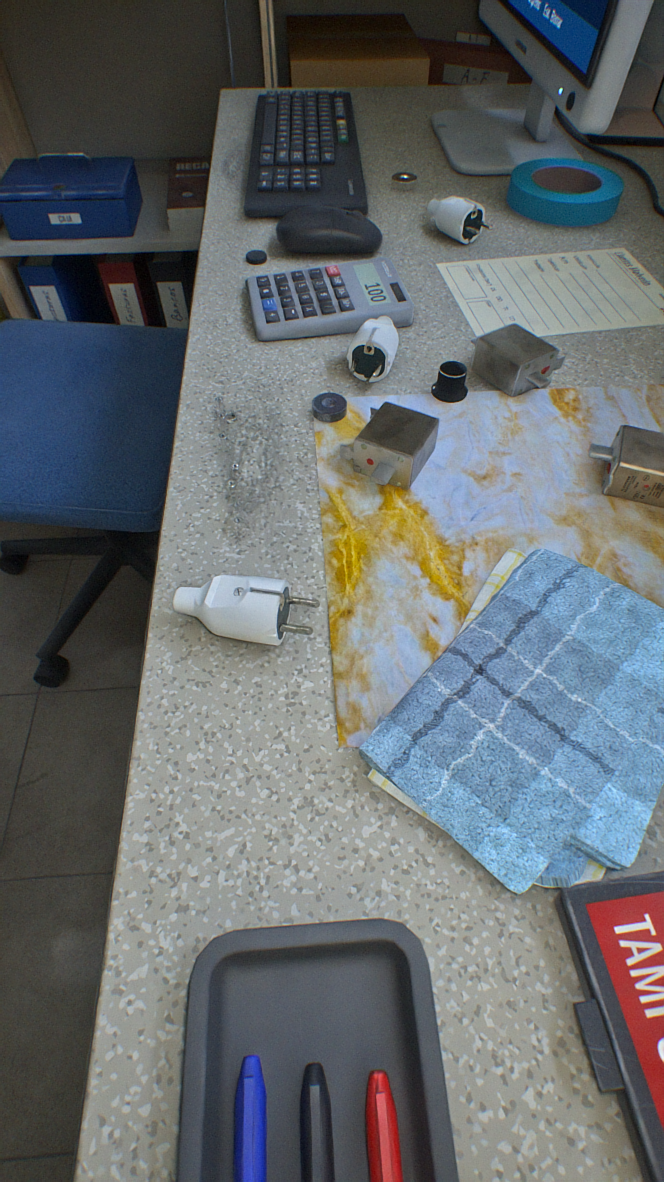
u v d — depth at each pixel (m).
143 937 0.265
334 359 0.526
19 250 1.234
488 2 0.856
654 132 0.832
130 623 1.248
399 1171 0.211
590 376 0.512
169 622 0.363
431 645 0.353
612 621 0.338
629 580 0.382
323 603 0.372
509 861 0.273
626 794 0.287
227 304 0.579
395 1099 0.231
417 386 0.503
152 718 0.326
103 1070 0.238
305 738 0.320
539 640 0.331
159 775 0.308
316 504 0.422
